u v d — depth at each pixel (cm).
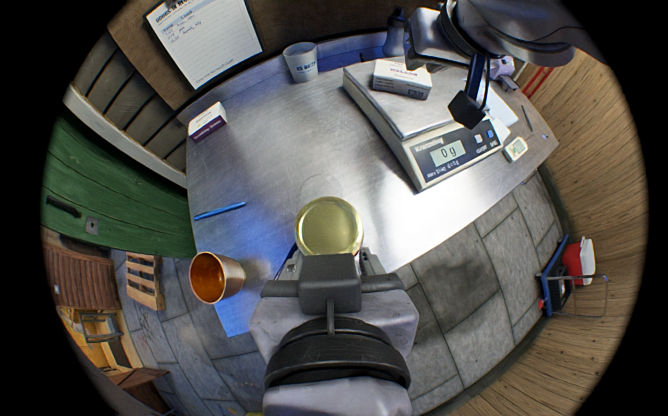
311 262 10.8
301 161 35.9
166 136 42.3
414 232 31.8
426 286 112.3
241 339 105.8
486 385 75.3
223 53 28.7
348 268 9.9
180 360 96.1
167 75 24.1
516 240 115.3
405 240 31.6
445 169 31.1
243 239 32.5
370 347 6.2
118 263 119.9
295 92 41.2
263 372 99.0
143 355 89.8
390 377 5.8
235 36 26.2
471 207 32.5
